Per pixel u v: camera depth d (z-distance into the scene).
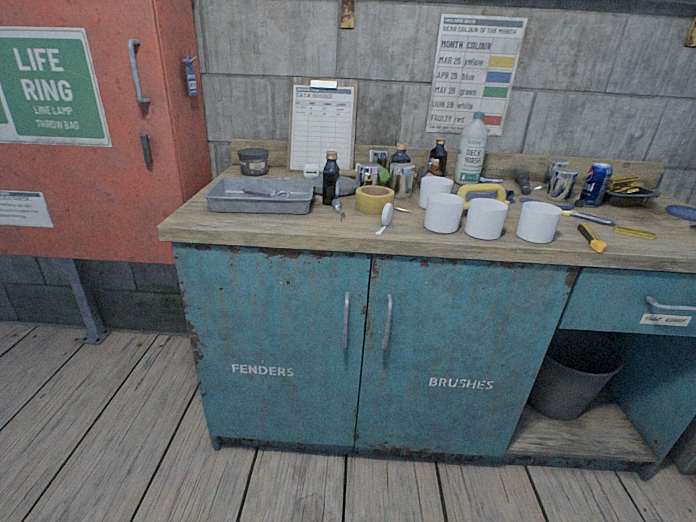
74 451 1.306
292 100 1.293
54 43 0.970
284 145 1.346
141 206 1.182
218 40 1.245
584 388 1.221
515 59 1.217
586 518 1.157
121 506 1.141
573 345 1.429
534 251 0.850
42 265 1.721
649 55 1.191
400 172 1.072
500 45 1.201
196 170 1.248
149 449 1.312
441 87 1.271
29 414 1.414
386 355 1.038
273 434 1.227
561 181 1.119
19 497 1.149
